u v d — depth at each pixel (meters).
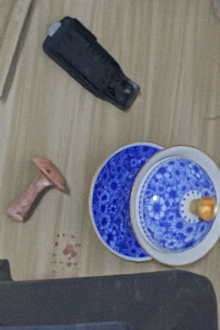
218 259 0.533
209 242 0.428
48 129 0.440
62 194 0.445
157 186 0.394
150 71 0.492
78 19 0.454
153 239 0.399
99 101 0.464
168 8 0.504
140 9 0.487
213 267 0.529
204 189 0.408
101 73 0.461
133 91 0.470
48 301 0.162
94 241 0.460
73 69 0.446
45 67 0.438
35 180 0.419
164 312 0.145
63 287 0.172
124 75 0.470
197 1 0.523
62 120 0.446
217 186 0.435
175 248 0.405
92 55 0.456
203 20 0.526
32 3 0.432
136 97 0.484
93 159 0.461
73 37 0.446
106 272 0.466
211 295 0.150
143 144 0.464
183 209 0.394
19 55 0.427
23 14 0.411
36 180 0.418
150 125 0.491
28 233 0.430
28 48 0.431
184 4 0.514
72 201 0.450
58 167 0.444
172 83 0.505
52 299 0.163
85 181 0.457
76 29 0.446
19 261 0.425
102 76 0.460
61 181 0.412
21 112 0.428
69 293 0.167
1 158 0.419
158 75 0.496
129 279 0.174
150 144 0.467
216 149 0.532
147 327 0.139
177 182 0.397
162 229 0.393
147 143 0.465
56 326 0.146
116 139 0.473
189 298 0.146
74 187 0.451
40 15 0.436
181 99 0.510
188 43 0.515
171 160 0.408
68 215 0.448
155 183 0.395
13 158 0.424
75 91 0.452
